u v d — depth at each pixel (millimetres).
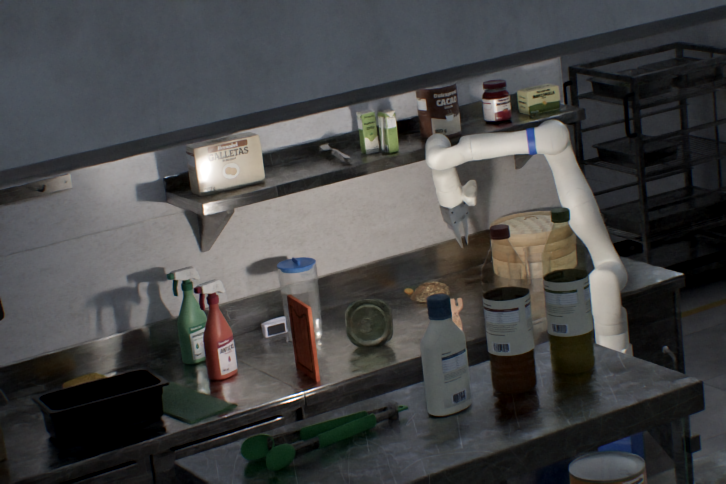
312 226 5647
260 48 2521
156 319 5436
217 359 5162
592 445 3177
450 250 5880
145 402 4893
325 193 5651
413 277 5827
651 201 8395
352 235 5723
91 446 4806
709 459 4266
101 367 5342
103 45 2408
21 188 5153
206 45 2481
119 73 2425
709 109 8542
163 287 5430
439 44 2663
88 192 5265
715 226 8203
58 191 5219
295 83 2557
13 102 2360
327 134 5621
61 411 4783
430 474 3020
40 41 2364
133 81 2437
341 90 2595
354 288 5725
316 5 2553
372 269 5746
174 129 2477
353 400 5166
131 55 2429
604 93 8106
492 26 2703
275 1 2521
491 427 3182
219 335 5153
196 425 4865
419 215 5833
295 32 2544
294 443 3218
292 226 5612
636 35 2980
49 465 4712
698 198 8132
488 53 2707
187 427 4856
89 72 2404
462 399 3265
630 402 3218
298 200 5608
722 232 8498
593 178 9413
